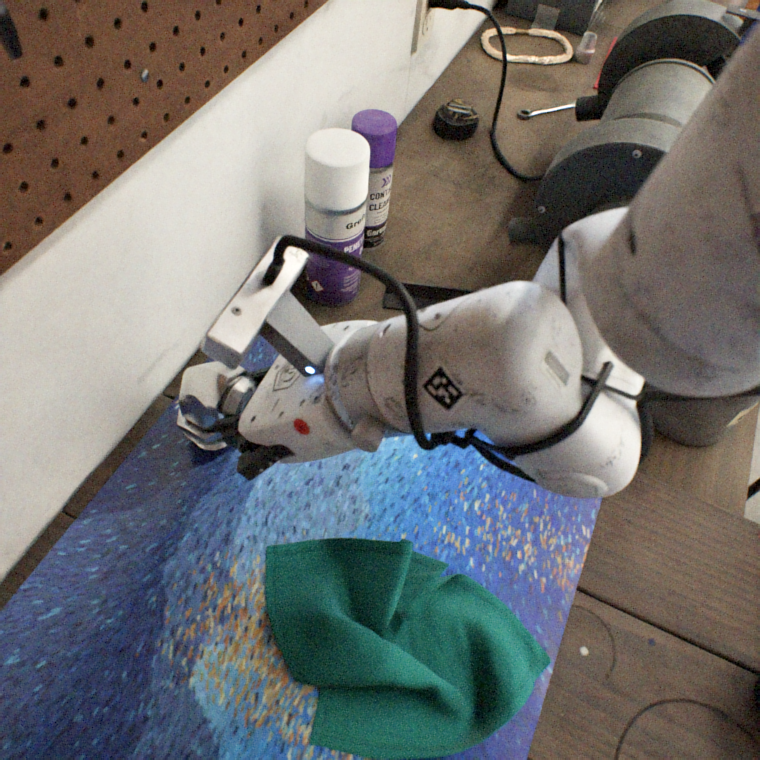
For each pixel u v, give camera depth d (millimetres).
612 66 885
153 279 581
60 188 405
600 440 359
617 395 373
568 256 375
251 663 520
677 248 205
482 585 571
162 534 576
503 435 361
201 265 648
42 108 369
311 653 515
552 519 613
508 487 629
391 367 375
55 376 511
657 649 552
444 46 1090
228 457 625
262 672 517
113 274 527
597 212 691
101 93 405
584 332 385
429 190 930
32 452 522
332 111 787
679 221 200
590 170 673
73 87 383
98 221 486
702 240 193
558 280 400
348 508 604
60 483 574
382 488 618
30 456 522
